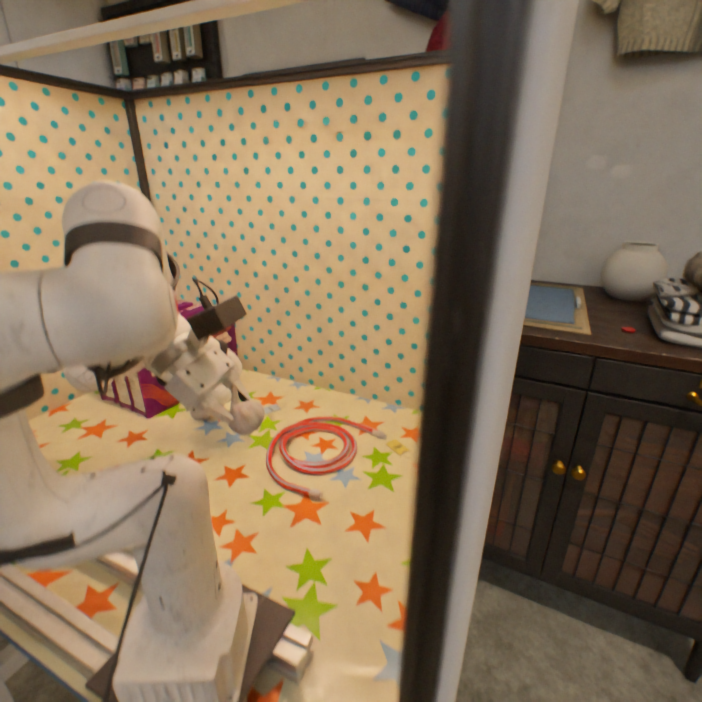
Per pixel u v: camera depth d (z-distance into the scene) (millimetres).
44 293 282
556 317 1128
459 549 157
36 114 957
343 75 878
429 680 192
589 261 1521
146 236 328
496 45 98
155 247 334
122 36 698
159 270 334
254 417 558
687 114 1266
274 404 1121
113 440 970
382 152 902
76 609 550
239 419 550
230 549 685
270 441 967
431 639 182
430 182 880
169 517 380
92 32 693
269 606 547
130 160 1188
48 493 350
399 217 935
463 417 136
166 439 974
